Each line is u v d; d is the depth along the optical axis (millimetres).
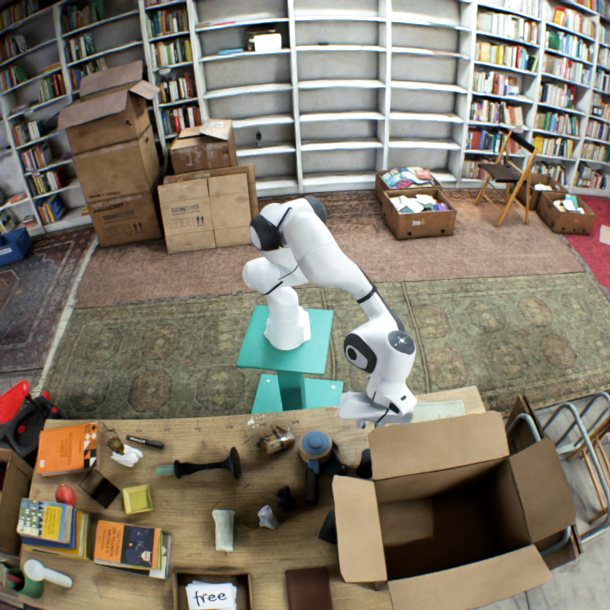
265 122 3204
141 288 2833
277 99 3282
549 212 3217
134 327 2545
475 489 975
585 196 3834
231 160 2916
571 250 3010
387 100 3106
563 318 2427
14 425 1771
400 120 3504
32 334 2534
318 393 2120
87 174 2761
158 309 2655
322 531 782
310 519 964
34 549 803
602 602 1056
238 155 3388
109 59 2731
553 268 2829
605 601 1053
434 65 3089
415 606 587
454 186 3784
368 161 3808
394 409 950
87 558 838
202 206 2977
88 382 2217
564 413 1900
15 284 3011
